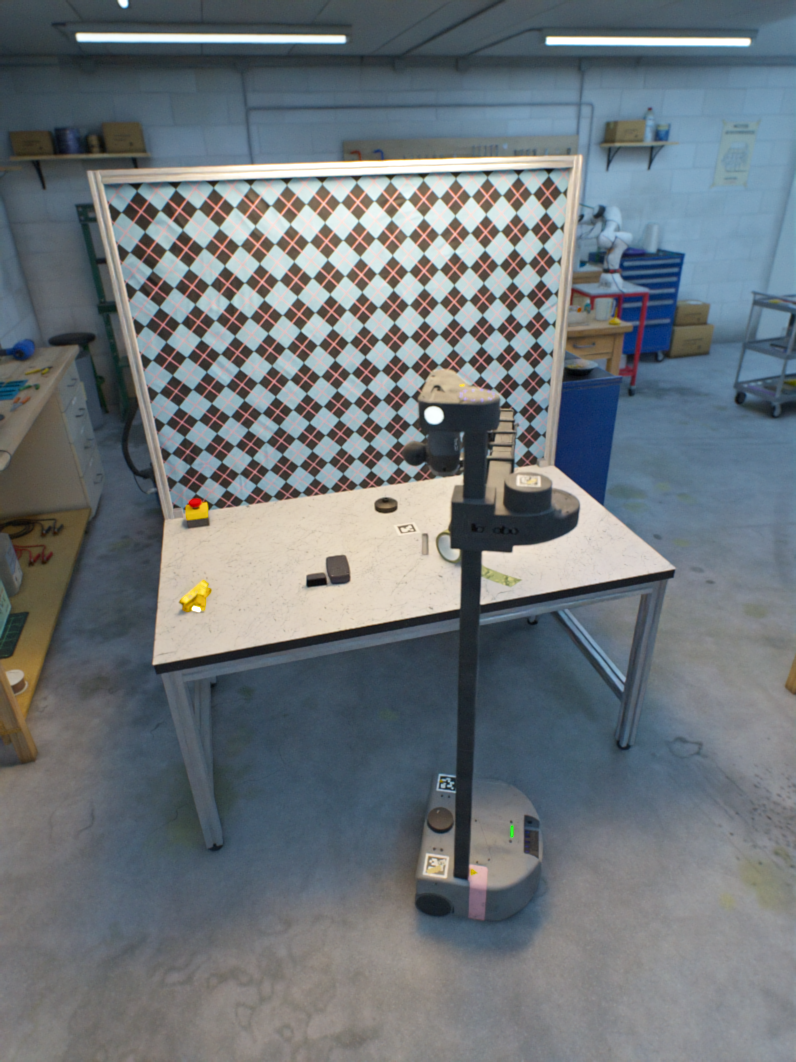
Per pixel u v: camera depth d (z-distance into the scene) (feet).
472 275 6.956
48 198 15.921
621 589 6.139
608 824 6.510
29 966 5.495
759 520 11.724
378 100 16.686
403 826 6.551
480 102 17.279
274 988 5.299
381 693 8.187
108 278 17.034
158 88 15.462
